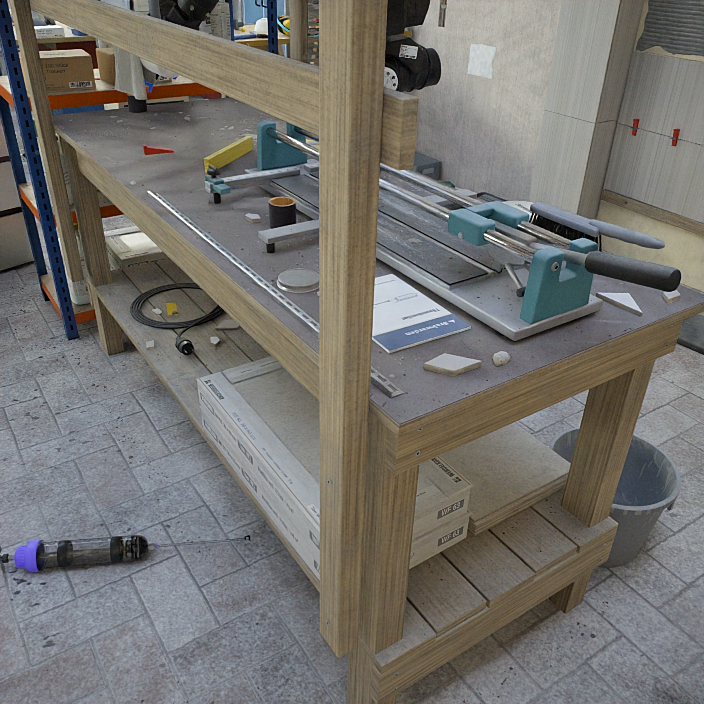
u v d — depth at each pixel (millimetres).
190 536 1726
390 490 965
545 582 1352
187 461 1967
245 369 1623
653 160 3004
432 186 1234
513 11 3442
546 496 1483
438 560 1330
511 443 1577
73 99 2164
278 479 1303
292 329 1018
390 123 681
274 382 1586
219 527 1754
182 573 1627
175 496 1845
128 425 2101
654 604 1584
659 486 1684
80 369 2358
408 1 1990
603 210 3304
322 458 946
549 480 1473
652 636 1512
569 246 1000
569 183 3230
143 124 2034
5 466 1930
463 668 1435
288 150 1606
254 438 1405
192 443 2036
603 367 1094
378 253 1217
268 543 1713
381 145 703
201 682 1394
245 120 2106
